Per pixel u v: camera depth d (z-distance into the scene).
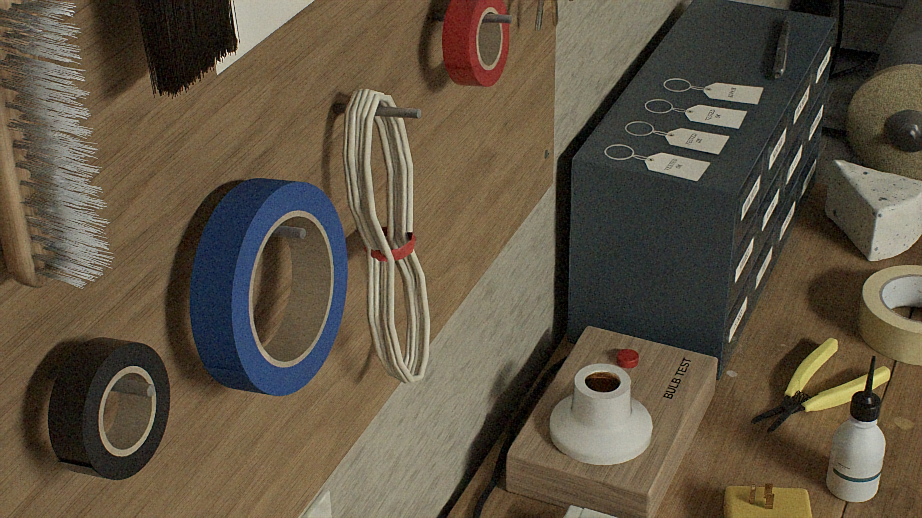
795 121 1.499
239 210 0.748
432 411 1.231
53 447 0.656
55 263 0.592
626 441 1.273
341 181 0.911
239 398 0.852
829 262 1.591
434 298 1.096
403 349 1.063
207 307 0.739
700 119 1.421
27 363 0.662
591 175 1.368
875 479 1.280
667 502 1.296
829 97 2.101
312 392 0.939
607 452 1.267
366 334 0.997
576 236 1.412
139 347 0.674
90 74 0.658
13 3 0.544
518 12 1.125
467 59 0.953
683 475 1.324
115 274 0.710
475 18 0.953
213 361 0.753
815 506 1.289
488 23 0.989
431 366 1.206
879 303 1.465
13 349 0.650
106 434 0.689
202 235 0.746
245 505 0.888
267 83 0.802
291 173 0.850
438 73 1.012
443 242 1.088
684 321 1.411
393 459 1.174
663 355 1.393
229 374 0.756
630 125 1.417
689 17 1.609
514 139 1.179
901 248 1.594
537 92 1.204
